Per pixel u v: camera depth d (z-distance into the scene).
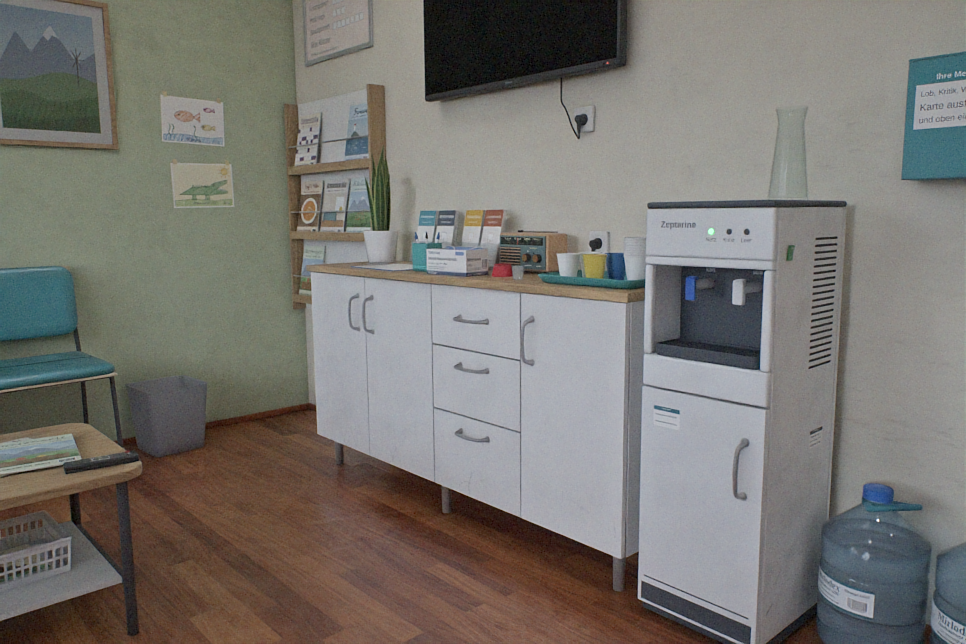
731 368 1.694
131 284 3.422
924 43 1.732
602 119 2.438
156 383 3.483
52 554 1.876
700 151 2.187
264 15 3.722
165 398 3.253
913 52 1.751
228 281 3.731
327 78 3.642
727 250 1.670
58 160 3.175
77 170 3.228
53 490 1.701
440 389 2.502
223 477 3.025
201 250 3.624
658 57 2.260
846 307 1.922
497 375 2.284
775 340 1.637
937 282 1.761
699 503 1.790
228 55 3.620
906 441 1.847
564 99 2.549
